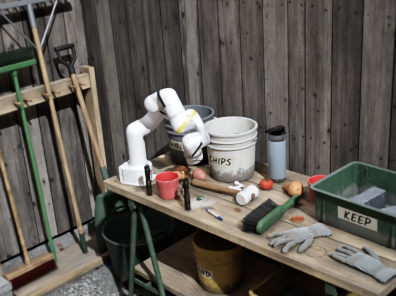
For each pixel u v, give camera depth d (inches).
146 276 124.41
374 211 89.88
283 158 111.34
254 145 114.22
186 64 132.04
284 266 113.18
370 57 101.14
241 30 118.54
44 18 145.25
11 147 146.59
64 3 148.13
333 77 107.41
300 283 114.23
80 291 141.41
